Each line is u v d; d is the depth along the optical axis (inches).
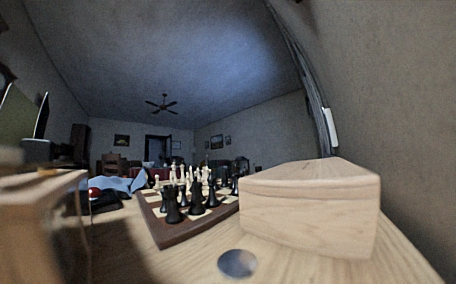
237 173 11.09
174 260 3.08
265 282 2.00
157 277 2.10
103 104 92.98
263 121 135.04
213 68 77.52
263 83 98.16
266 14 36.79
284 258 2.83
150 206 7.36
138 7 26.21
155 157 223.97
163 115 154.05
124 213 6.31
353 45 3.69
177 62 66.84
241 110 161.07
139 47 47.37
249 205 5.33
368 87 3.92
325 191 2.92
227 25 44.20
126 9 24.79
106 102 91.26
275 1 16.51
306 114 98.26
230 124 174.88
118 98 91.14
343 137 11.76
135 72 65.90
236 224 6.15
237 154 159.98
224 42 55.26
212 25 43.76
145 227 5.18
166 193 5.66
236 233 5.17
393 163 2.54
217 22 42.22
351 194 2.22
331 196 2.72
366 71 3.57
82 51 31.90
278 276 2.11
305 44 15.80
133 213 6.65
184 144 230.46
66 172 2.54
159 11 31.34
